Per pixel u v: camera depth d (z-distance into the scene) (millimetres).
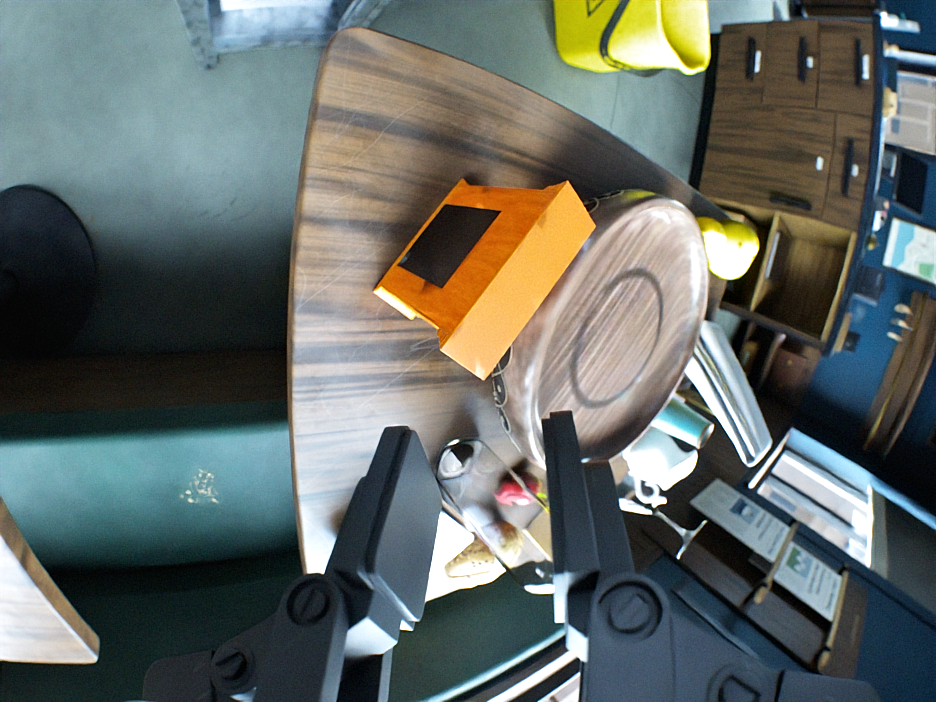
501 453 397
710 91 1407
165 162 627
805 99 971
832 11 1480
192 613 466
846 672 442
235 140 694
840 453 1803
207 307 810
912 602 575
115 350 706
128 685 304
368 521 63
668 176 370
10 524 157
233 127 678
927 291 1445
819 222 1063
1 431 302
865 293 1001
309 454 274
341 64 178
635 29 721
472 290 176
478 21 836
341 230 223
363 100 195
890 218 1649
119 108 513
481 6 817
